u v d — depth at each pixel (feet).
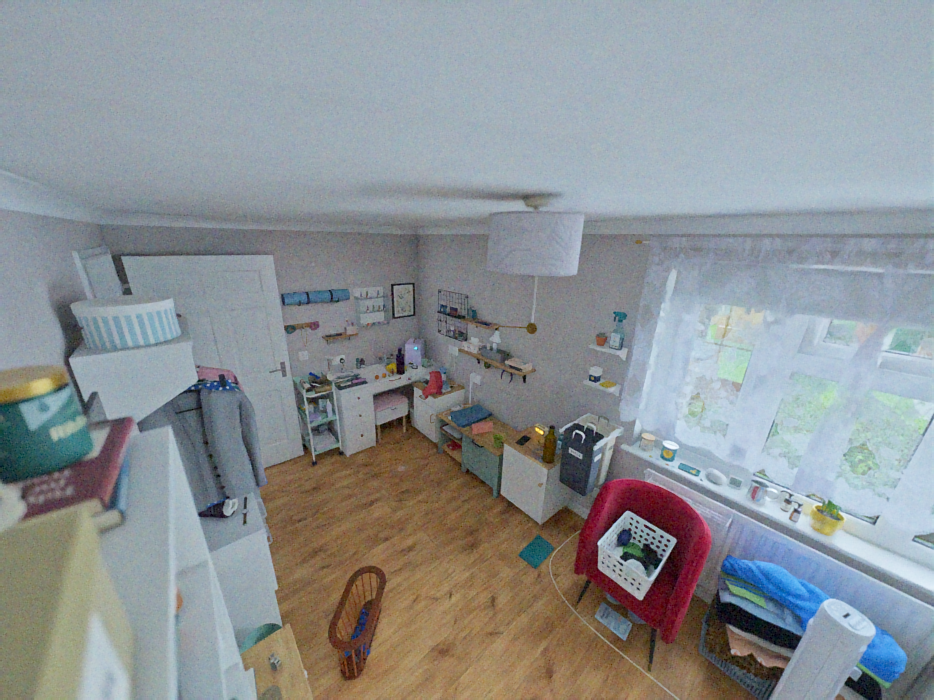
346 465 10.860
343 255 10.959
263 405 10.081
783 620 4.948
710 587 6.551
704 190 2.858
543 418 9.401
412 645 6.078
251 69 0.946
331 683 5.537
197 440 4.728
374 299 12.061
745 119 1.243
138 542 1.308
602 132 1.421
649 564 5.997
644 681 5.644
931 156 1.682
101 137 1.648
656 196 3.272
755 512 5.974
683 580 5.209
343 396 10.507
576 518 8.956
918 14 0.670
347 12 0.699
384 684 5.538
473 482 10.213
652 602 5.475
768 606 5.099
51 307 3.644
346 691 5.443
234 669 2.740
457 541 8.199
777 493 5.801
